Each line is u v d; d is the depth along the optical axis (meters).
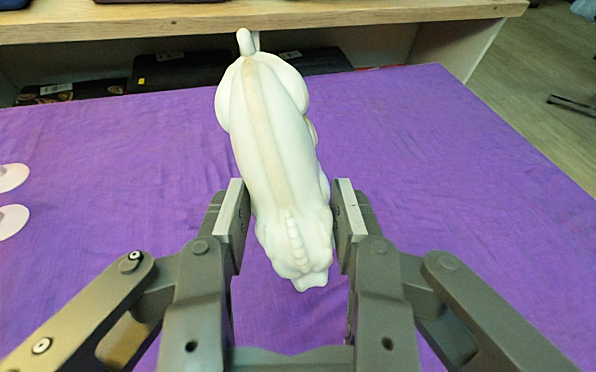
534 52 2.439
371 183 0.426
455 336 0.077
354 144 0.478
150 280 0.073
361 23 0.613
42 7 0.485
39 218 0.351
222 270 0.073
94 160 0.415
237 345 0.280
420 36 1.035
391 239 0.368
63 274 0.311
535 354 0.056
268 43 0.915
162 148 0.440
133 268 0.071
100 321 0.060
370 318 0.057
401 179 0.435
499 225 0.394
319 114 0.523
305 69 0.844
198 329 0.054
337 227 0.106
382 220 0.385
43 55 0.762
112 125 0.465
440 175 0.447
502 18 0.736
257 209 0.111
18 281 0.303
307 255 0.104
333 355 0.057
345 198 0.102
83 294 0.066
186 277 0.070
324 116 0.520
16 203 0.361
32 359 0.053
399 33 1.026
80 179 0.392
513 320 0.062
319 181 0.118
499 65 2.238
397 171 0.446
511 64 2.264
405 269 0.079
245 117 0.096
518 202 0.423
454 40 0.894
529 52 2.431
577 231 0.397
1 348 0.265
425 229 0.381
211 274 0.071
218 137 0.465
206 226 0.093
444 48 0.939
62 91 0.762
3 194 0.368
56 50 0.761
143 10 0.507
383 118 0.529
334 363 0.055
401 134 0.504
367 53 1.057
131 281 0.069
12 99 0.782
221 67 0.753
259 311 0.301
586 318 0.321
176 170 0.415
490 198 0.424
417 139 0.498
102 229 0.347
